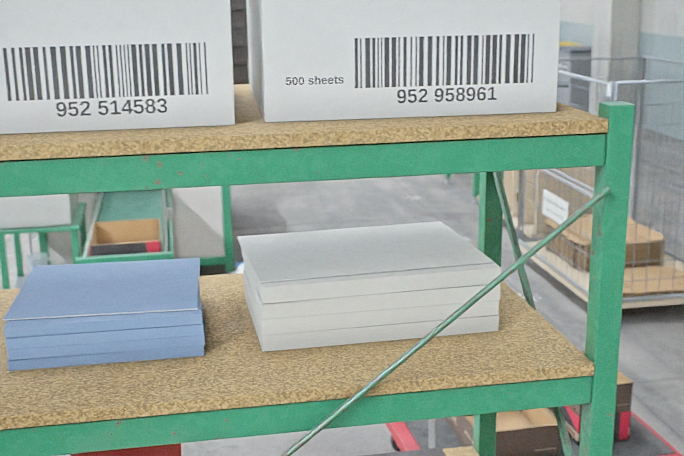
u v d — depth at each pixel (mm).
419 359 1522
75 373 1487
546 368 1484
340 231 1836
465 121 1395
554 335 1612
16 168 1269
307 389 1421
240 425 1421
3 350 1581
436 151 1368
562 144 1400
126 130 1358
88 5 1314
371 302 1577
